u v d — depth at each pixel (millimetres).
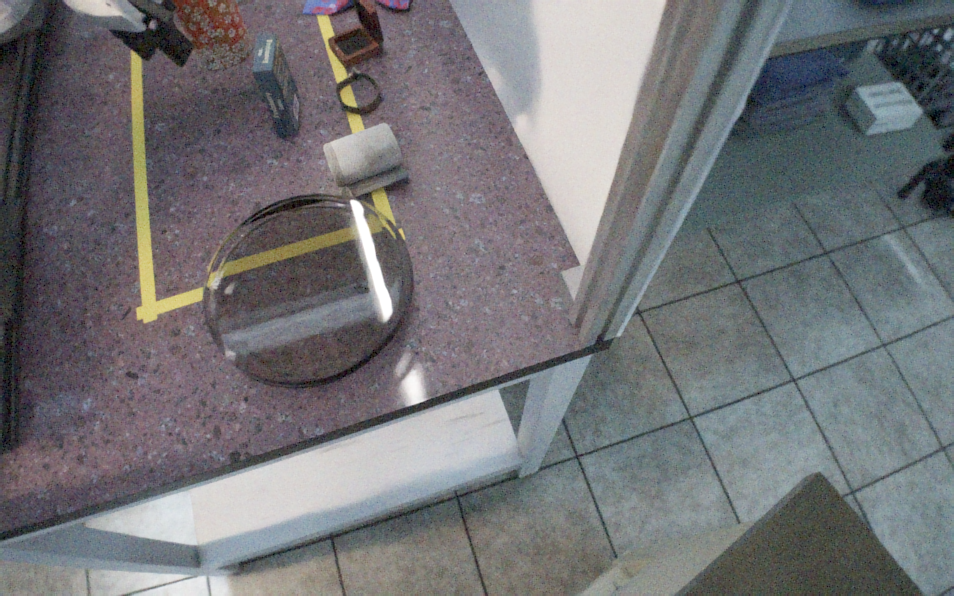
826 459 1417
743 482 1401
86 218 714
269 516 1175
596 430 1472
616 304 548
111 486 562
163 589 1323
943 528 1321
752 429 1460
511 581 1321
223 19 677
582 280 547
